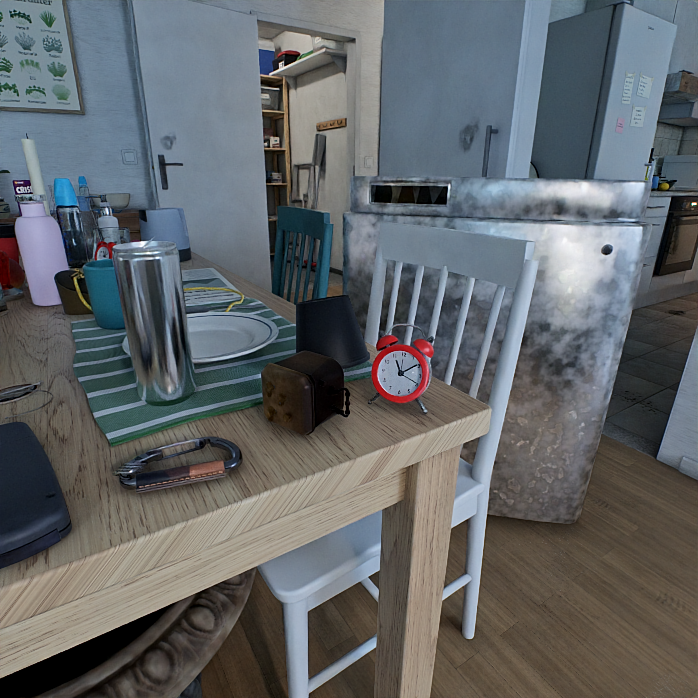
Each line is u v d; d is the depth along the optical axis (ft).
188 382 1.483
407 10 7.116
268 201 18.311
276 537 1.322
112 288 2.103
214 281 3.177
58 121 9.024
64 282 2.401
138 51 8.885
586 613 3.462
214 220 10.910
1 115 8.513
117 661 1.194
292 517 1.331
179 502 1.047
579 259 3.327
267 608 3.501
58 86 8.798
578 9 9.567
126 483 1.059
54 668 1.873
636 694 2.893
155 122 9.443
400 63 7.492
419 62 7.129
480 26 6.055
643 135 8.808
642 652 3.161
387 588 1.837
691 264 12.028
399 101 7.698
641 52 7.960
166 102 9.467
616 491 4.842
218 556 1.227
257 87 10.641
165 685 1.189
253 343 1.890
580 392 3.703
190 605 1.378
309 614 3.456
